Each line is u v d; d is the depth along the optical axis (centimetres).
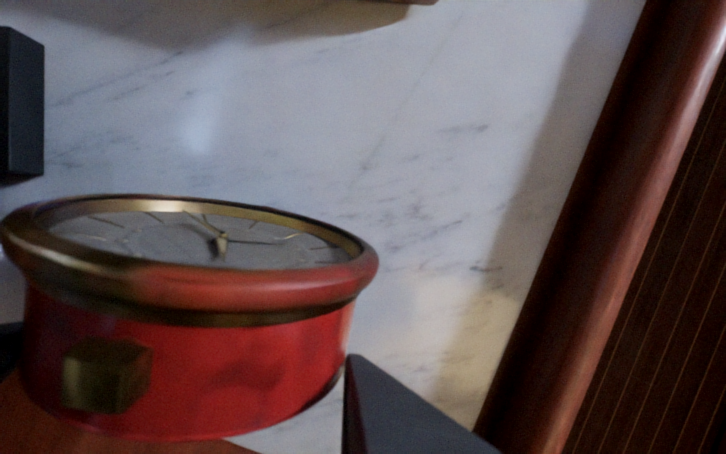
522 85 15.2
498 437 15.1
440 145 15.1
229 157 14.9
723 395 99.5
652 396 98.9
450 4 15.0
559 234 15.6
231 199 14.9
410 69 15.0
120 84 14.7
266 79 14.9
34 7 14.5
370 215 15.1
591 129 15.3
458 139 15.2
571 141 15.3
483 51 15.1
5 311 14.7
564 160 15.3
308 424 15.2
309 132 15.0
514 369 15.6
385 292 15.2
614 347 98.2
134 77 14.7
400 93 15.0
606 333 13.1
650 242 97.9
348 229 15.1
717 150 97.9
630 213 13.1
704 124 97.7
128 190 14.8
